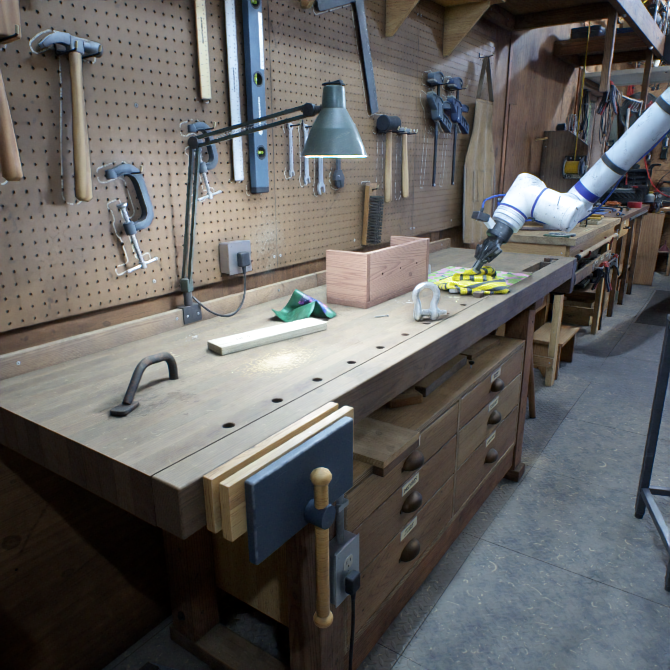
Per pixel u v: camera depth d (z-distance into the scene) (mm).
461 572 1843
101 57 1200
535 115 3716
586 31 3711
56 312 1209
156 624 1634
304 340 1335
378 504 1349
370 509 1318
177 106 1378
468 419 1786
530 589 1767
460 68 2630
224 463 792
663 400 1966
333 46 1835
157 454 816
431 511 1649
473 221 2937
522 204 1781
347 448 938
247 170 1607
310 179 1848
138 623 1577
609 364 3713
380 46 2057
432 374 1754
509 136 3352
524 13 3001
